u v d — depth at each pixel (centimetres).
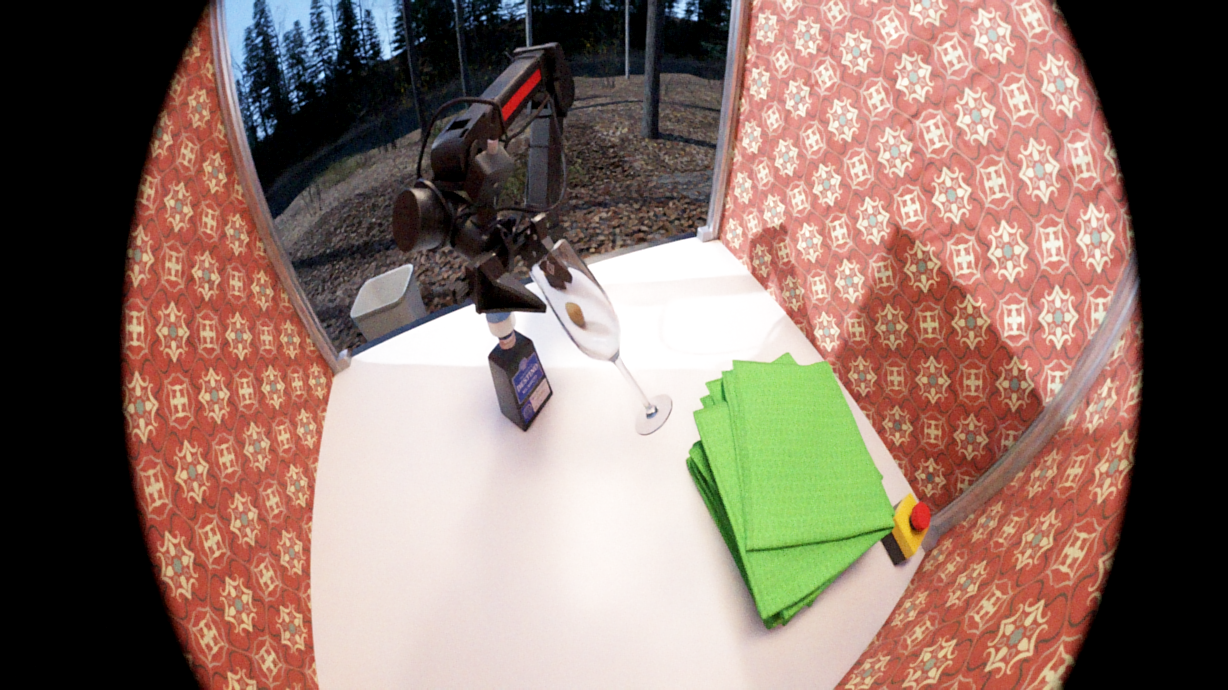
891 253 38.5
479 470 43.9
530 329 62.1
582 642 30.8
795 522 30.9
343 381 51.6
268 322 29.9
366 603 27.9
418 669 24.7
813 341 61.2
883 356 44.4
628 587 35.4
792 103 47.6
